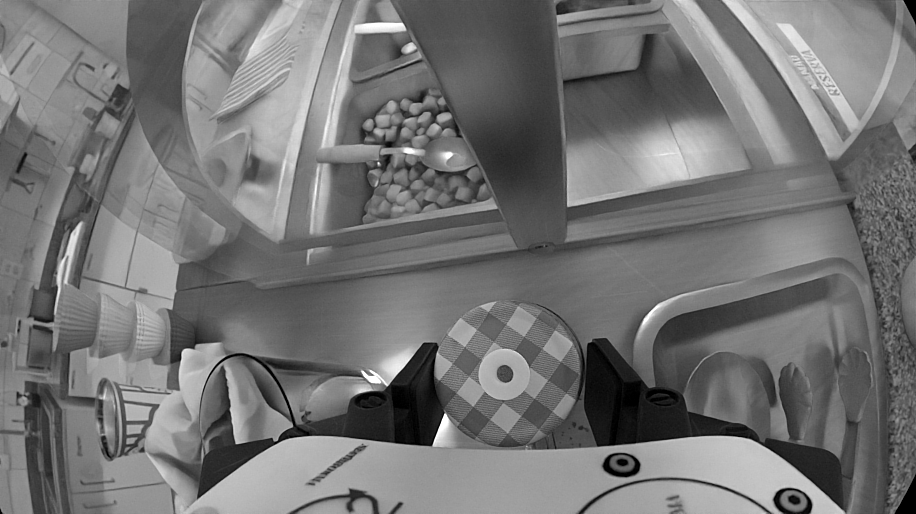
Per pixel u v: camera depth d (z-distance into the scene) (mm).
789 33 161
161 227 1111
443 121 278
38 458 551
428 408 100
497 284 199
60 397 565
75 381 644
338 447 51
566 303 182
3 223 651
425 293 213
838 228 125
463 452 50
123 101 1194
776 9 171
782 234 143
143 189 1031
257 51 454
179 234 326
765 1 177
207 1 1457
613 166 299
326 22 332
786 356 123
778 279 124
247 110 385
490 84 70
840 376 100
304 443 52
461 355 106
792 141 151
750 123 170
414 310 212
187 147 109
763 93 167
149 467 811
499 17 53
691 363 145
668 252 169
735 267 151
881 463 61
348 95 308
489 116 81
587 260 185
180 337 262
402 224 203
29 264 777
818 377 110
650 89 308
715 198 166
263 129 349
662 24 219
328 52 356
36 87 744
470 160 259
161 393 233
